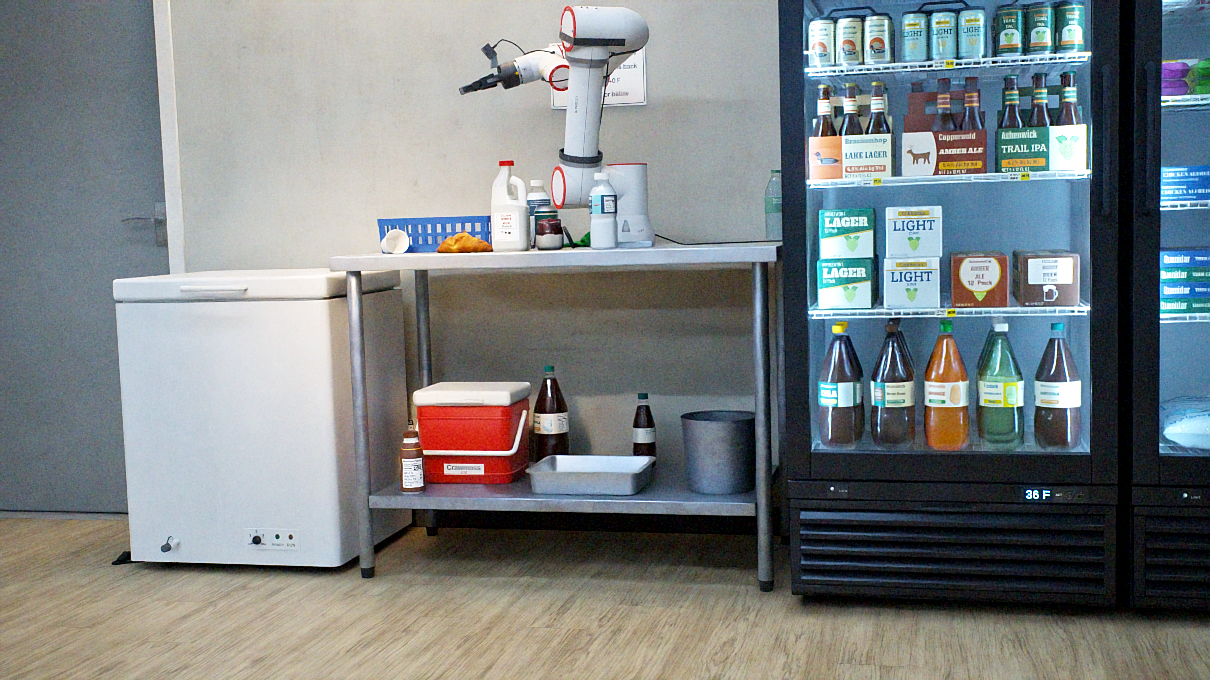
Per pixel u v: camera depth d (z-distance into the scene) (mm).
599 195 3594
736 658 3074
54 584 3918
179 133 4566
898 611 3393
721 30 4116
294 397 3867
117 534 4532
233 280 3878
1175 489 3177
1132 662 2975
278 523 3915
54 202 4788
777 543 4120
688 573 3809
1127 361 3250
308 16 4421
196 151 4558
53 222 4796
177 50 4539
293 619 3488
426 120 4360
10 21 4761
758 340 3540
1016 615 3334
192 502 3974
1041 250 3582
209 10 4499
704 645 3172
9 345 4883
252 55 4479
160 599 3720
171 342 3941
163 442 3977
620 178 3751
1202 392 3811
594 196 3600
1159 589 3202
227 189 4544
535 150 4286
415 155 4380
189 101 4547
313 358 3842
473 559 4041
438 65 4334
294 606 3607
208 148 4547
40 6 4728
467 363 4405
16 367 4885
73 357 4828
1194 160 3761
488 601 3593
